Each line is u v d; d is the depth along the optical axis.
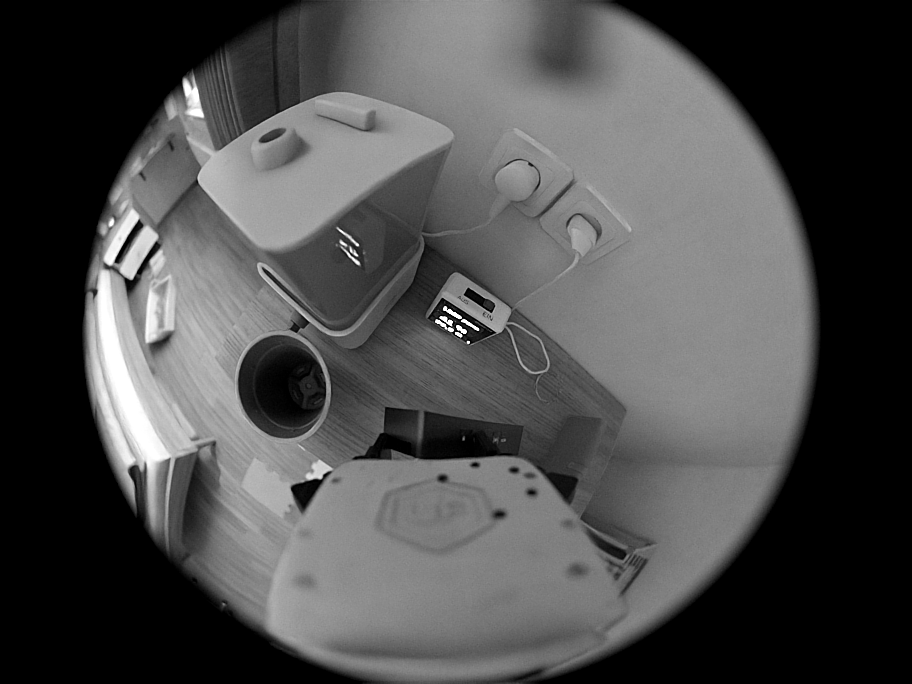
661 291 0.193
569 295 0.305
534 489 0.068
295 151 0.081
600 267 0.233
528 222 0.246
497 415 0.353
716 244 0.102
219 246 0.880
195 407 0.650
